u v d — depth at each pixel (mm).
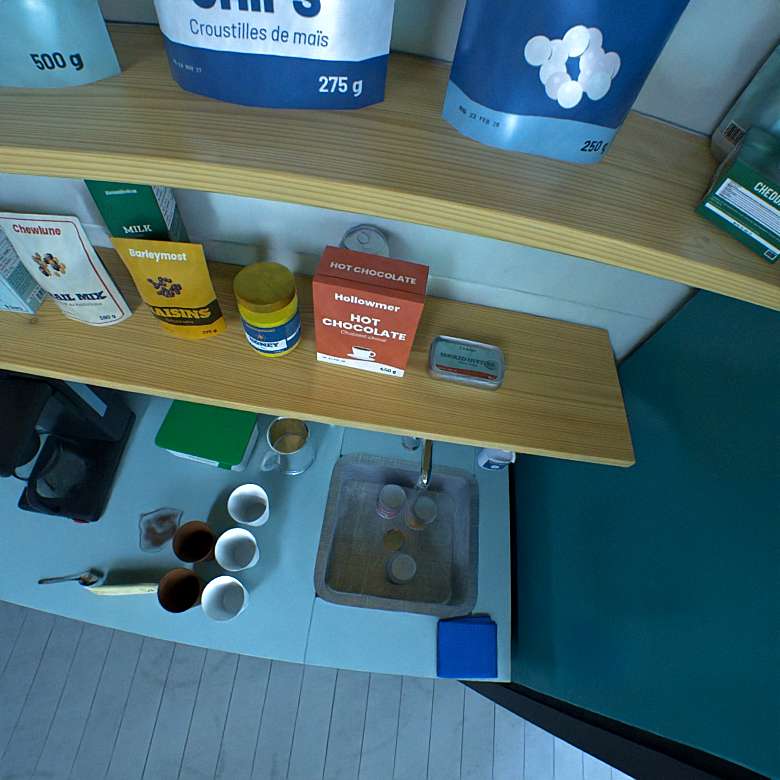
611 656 548
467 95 250
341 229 532
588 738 546
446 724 1387
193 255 421
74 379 482
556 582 753
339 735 1328
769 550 348
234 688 1359
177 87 261
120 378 481
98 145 215
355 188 221
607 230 233
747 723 324
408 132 260
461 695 1445
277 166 221
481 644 771
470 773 1308
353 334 472
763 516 362
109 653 1345
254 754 1260
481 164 251
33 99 238
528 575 878
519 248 526
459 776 1300
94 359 489
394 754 1317
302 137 240
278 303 441
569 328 628
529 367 576
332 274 413
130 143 219
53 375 480
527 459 1002
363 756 1302
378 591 932
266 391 501
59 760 1148
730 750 333
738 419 415
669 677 433
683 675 413
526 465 1002
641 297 571
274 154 227
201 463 893
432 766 1309
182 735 1254
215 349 522
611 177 271
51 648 1315
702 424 469
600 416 550
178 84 264
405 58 337
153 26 329
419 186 227
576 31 199
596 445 525
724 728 345
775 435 365
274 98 251
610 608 577
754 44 286
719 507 421
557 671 678
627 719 481
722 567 399
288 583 794
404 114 274
